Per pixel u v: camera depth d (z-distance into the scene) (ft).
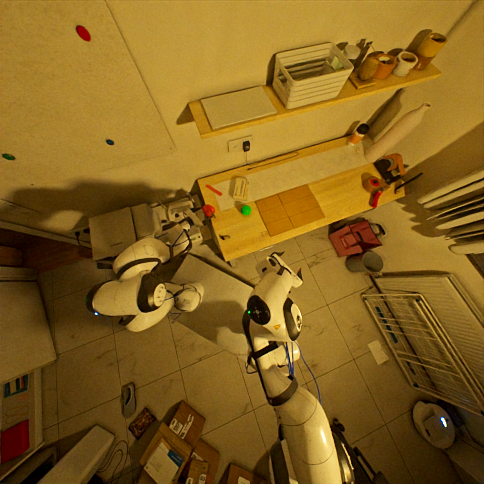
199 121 2.250
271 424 4.819
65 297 5.677
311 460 1.021
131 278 1.502
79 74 1.716
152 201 4.132
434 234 3.928
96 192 3.250
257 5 1.739
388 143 3.621
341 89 2.526
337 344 5.483
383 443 4.762
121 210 3.562
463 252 3.070
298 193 3.822
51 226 3.674
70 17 1.400
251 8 1.744
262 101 2.361
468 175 2.739
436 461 4.678
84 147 2.382
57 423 4.693
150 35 1.668
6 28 1.344
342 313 5.774
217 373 5.151
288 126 3.450
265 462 4.571
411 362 5.388
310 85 2.119
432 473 4.600
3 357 4.161
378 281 5.603
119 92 1.961
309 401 1.204
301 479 1.042
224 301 3.570
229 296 3.603
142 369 5.128
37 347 4.851
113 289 1.422
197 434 4.370
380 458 4.663
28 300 5.260
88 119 2.095
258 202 3.723
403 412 4.990
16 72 1.562
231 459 4.570
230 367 5.208
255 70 2.287
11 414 4.529
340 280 6.112
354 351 5.436
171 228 2.452
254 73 2.317
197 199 4.388
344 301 5.895
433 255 4.092
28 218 3.242
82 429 4.669
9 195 2.678
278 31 1.993
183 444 4.219
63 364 5.109
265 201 3.736
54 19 1.383
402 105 3.682
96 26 1.487
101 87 1.866
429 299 4.249
